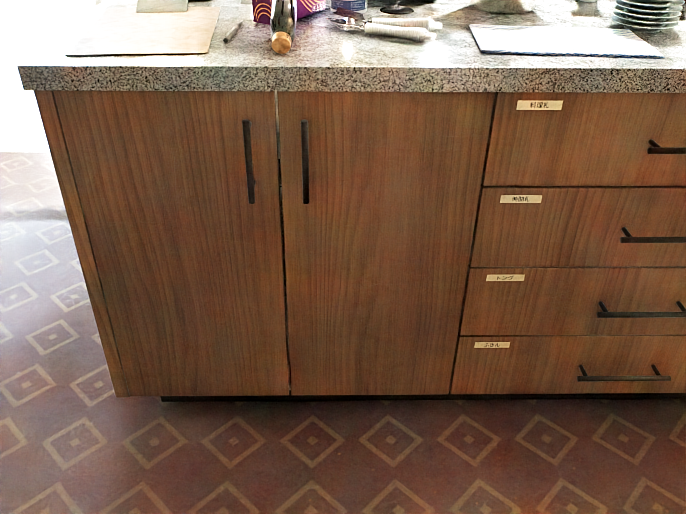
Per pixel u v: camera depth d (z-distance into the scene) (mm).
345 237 1168
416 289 1239
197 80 987
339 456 1390
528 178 1105
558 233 1171
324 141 1059
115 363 1336
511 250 1191
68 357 1644
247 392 1392
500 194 1123
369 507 1286
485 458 1390
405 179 1102
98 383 1567
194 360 1336
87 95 1007
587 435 1446
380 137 1057
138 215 1134
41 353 1655
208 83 990
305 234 1163
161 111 1025
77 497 1298
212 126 1041
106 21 1187
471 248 1199
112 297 1237
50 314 1789
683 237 1135
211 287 1228
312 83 993
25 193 2386
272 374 1363
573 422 1478
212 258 1189
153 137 1050
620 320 1294
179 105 1019
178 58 1007
